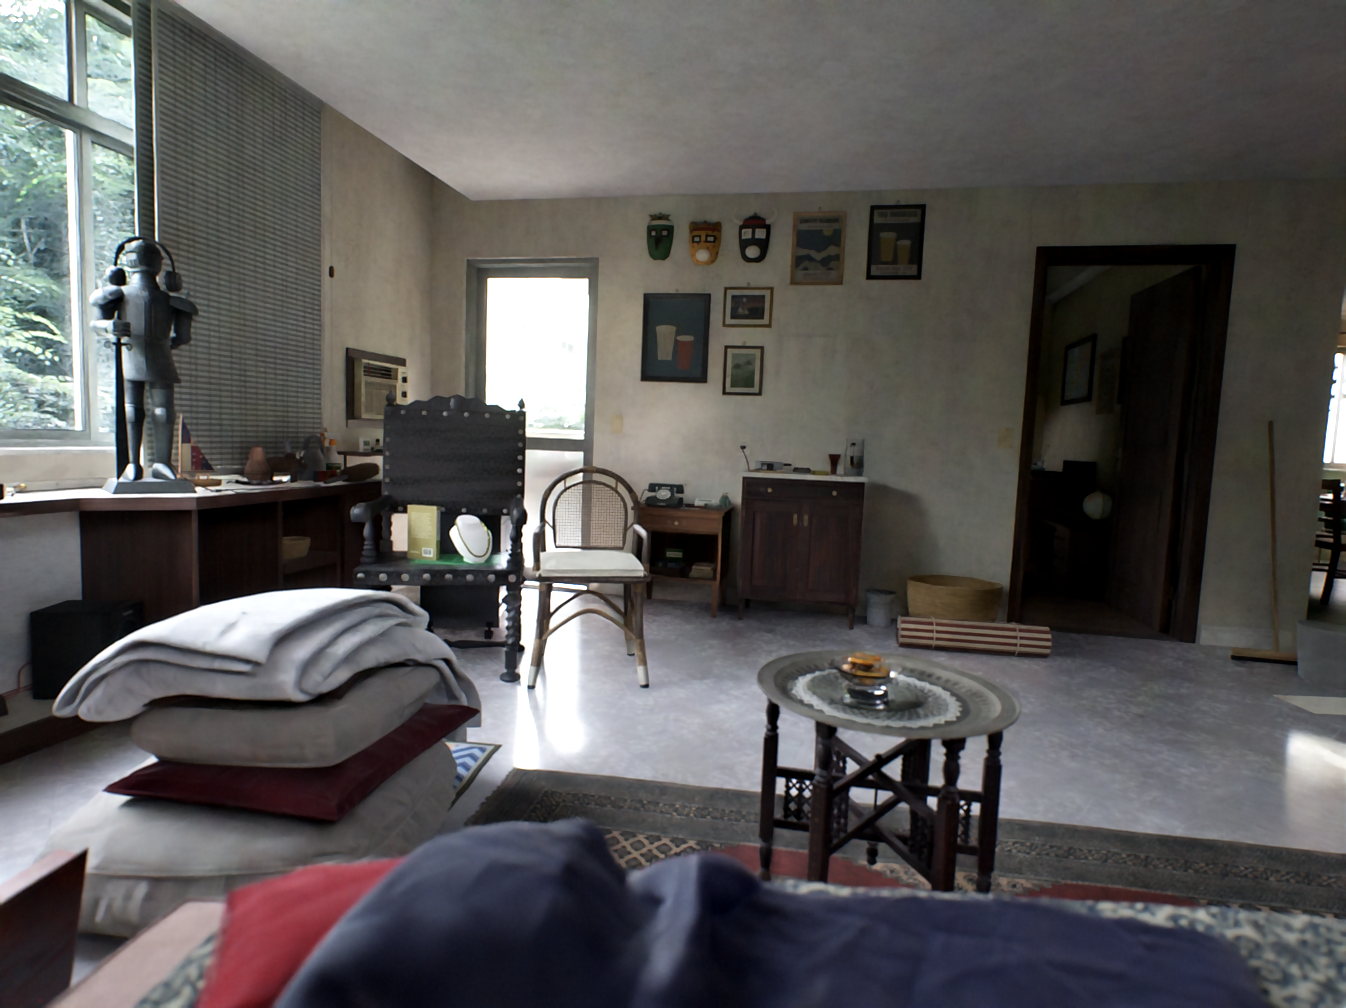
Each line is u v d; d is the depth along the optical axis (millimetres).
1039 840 1982
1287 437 4022
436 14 2688
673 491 4510
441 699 2143
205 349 3050
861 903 787
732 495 4659
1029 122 3377
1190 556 4163
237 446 3243
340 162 4005
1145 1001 663
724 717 2788
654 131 3641
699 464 4686
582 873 707
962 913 779
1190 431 4208
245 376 3262
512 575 3034
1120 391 5627
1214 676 3566
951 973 686
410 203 4665
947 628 3782
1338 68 2811
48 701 2447
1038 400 7393
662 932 686
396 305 4581
